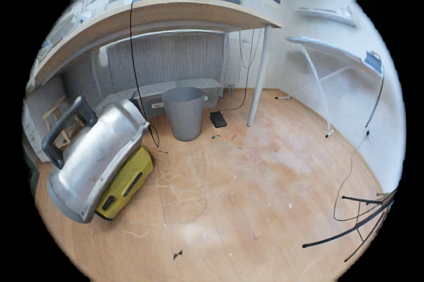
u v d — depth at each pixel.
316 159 0.611
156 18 0.358
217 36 0.889
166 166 0.557
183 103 0.517
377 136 0.314
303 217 0.337
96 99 0.857
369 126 0.430
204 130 0.802
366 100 0.424
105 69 0.737
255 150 0.677
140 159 0.408
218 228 0.346
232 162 0.604
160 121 0.862
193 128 0.654
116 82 0.805
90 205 0.159
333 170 0.518
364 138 0.503
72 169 0.145
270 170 0.564
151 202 0.399
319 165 0.568
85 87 0.699
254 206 0.417
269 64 1.399
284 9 0.811
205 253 0.263
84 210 0.137
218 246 0.287
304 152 0.666
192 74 1.077
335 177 0.470
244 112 1.035
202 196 0.452
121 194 0.310
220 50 0.996
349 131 0.726
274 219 0.360
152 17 0.329
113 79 0.768
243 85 1.501
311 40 0.641
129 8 0.168
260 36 1.086
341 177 0.457
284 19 0.935
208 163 0.592
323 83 0.962
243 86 1.512
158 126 0.812
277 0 0.705
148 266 0.174
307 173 0.531
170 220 0.354
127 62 0.747
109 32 0.298
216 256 0.254
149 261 0.195
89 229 0.180
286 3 0.730
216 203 0.430
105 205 0.249
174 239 0.294
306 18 0.707
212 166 0.579
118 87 0.840
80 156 0.177
